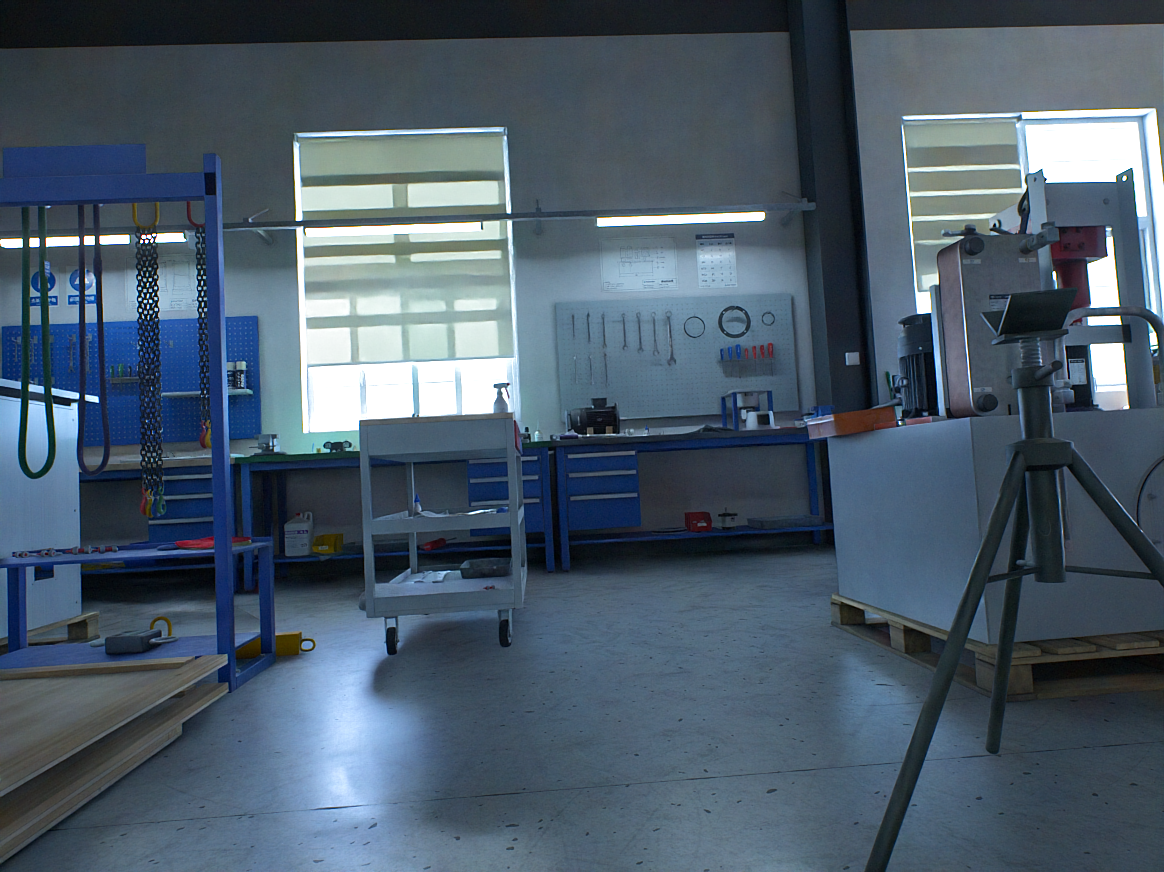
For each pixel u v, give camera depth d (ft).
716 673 7.354
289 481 18.154
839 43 19.038
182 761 5.719
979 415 7.158
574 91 19.110
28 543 9.912
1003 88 19.758
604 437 16.269
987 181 19.761
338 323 18.594
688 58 19.328
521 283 18.748
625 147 19.099
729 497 18.725
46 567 16.533
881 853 3.377
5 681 6.840
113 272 18.211
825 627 9.148
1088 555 6.447
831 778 4.753
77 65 18.453
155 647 8.303
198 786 5.204
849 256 18.727
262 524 17.709
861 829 4.072
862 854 3.812
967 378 7.206
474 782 5.006
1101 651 6.100
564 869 3.828
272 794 4.994
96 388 17.950
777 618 9.851
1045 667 6.933
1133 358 7.649
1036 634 6.355
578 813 4.457
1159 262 20.092
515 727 6.077
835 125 18.906
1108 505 3.639
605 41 19.232
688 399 18.812
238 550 7.992
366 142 18.917
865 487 8.306
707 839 4.056
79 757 5.466
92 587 17.760
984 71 19.756
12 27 18.419
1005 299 7.252
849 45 18.551
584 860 3.906
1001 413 7.178
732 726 5.815
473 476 16.006
